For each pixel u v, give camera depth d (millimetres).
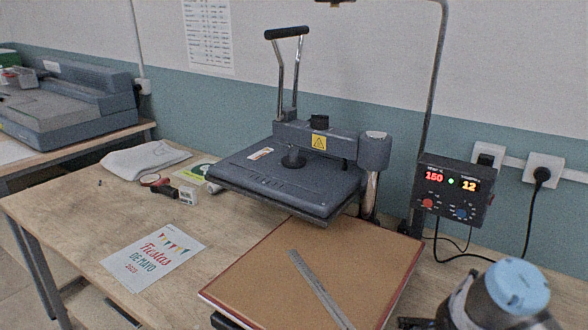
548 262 1065
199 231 1232
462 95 1036
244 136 1642
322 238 1001
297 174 1149
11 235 2196
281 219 1299
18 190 2702
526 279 397
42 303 1934
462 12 961
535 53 901
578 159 929
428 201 932
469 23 961
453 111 1067
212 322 852
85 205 1384
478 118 1034
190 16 1562
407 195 1260
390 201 1310
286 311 769
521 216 1062
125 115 1862
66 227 1253
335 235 1013
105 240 1187
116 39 1961
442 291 983
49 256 2019
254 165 1210
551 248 1046
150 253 1125
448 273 1047
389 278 859
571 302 948
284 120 1141
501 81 966
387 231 1030
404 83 1122
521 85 943
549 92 913
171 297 963
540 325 381
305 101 1370
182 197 1386
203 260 1097
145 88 1909
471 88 1016
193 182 1553
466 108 1043
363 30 1137
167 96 1877
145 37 1804
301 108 1393
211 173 1204
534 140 971
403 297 963
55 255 2027
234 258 1106
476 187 864
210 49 1564
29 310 1891
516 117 977
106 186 1522
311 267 894
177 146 1925
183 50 1672
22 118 1615
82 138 1706
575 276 1035
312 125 1086
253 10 1357
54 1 2203
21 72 2087
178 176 1604
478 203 876
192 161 1751
